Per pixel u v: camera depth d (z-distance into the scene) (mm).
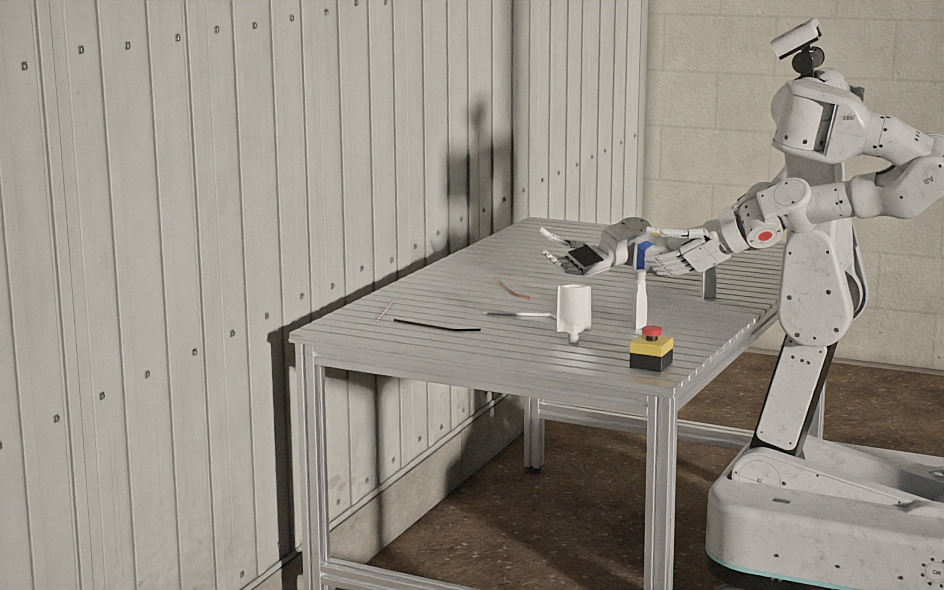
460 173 4442
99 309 3016
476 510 4473
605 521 4392
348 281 3892
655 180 5917
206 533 3442
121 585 3179
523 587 4003
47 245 2860
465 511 4467
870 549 3406
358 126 3870
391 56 3991
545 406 4654
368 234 3978
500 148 4680
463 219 4494
